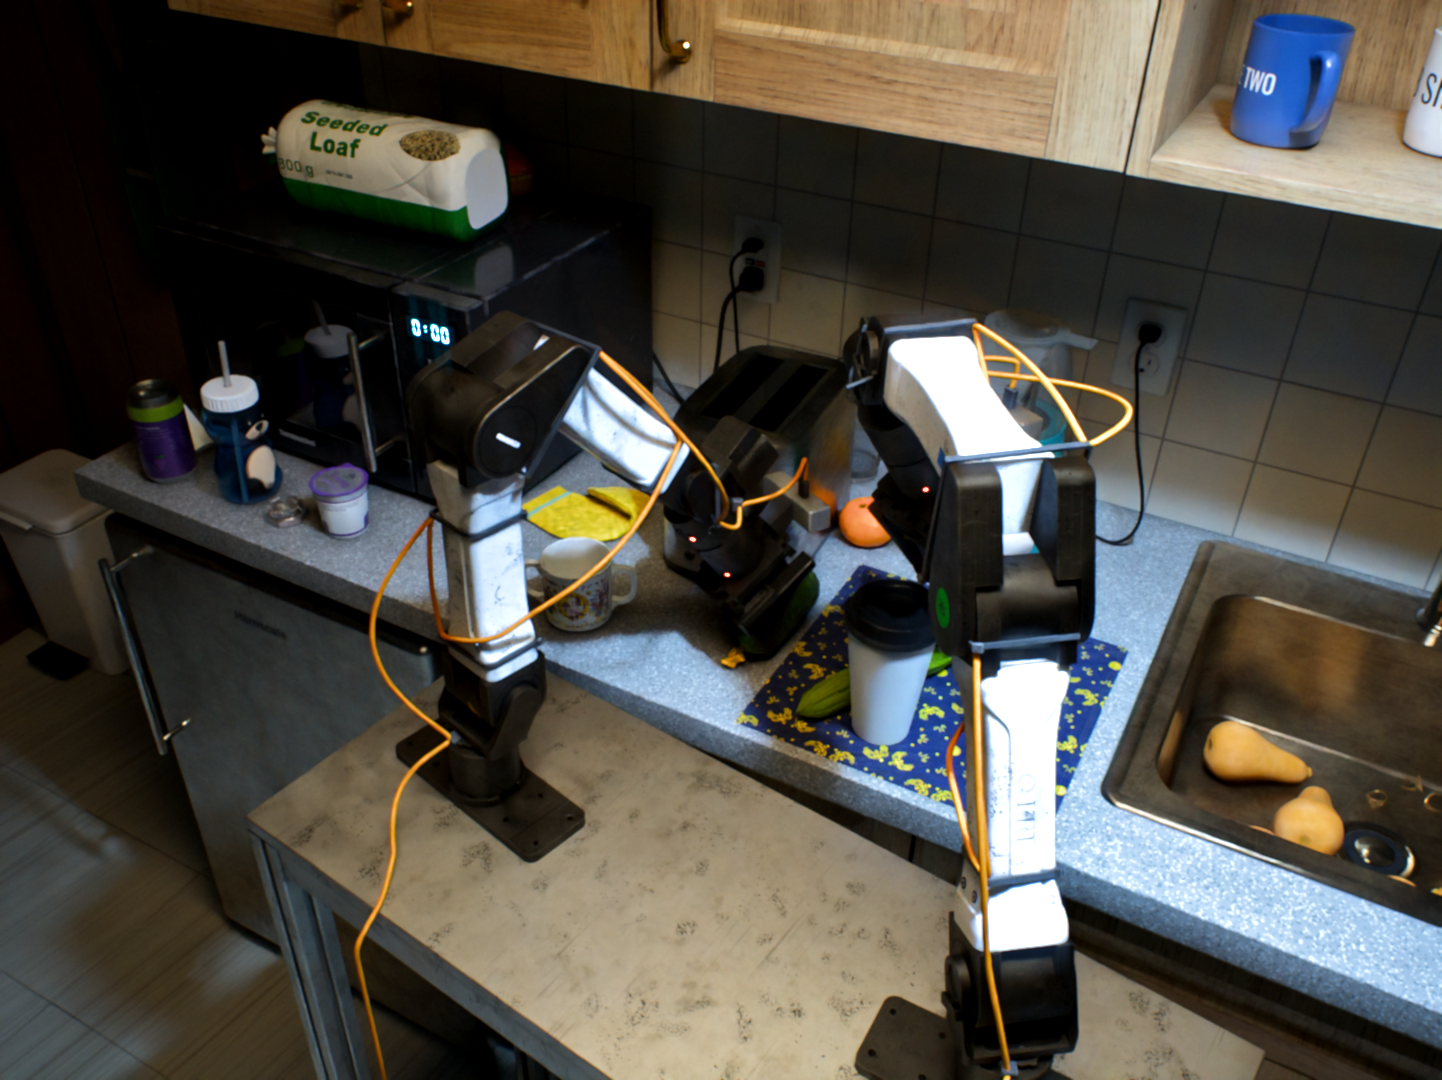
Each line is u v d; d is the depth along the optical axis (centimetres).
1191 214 136.4
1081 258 144.8
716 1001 96.2
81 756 244.4
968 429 81.6
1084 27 102.9
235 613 157.6
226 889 202.2
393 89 182.4
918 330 93.0
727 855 108.3
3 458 260.4
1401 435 137.1
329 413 156.3
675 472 110.2
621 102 164.6
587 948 100.0
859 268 159.5
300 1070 190.0
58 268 247.2
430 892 104.4
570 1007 95.5
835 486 147.0
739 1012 95.5
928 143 146.9
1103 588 143.4
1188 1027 95.2
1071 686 128.9
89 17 196.2
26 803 234.0
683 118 161.3
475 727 109.8
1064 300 148.3
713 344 176.8
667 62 123.2
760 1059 92.2
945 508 78.0
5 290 250.1
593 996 96.4
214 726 175.9
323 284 143.9
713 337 176.2
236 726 172.6
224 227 153.0
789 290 166.3
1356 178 101.8
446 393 92.3
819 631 135.7
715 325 175.0
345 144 148.3
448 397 92.0
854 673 117.4
